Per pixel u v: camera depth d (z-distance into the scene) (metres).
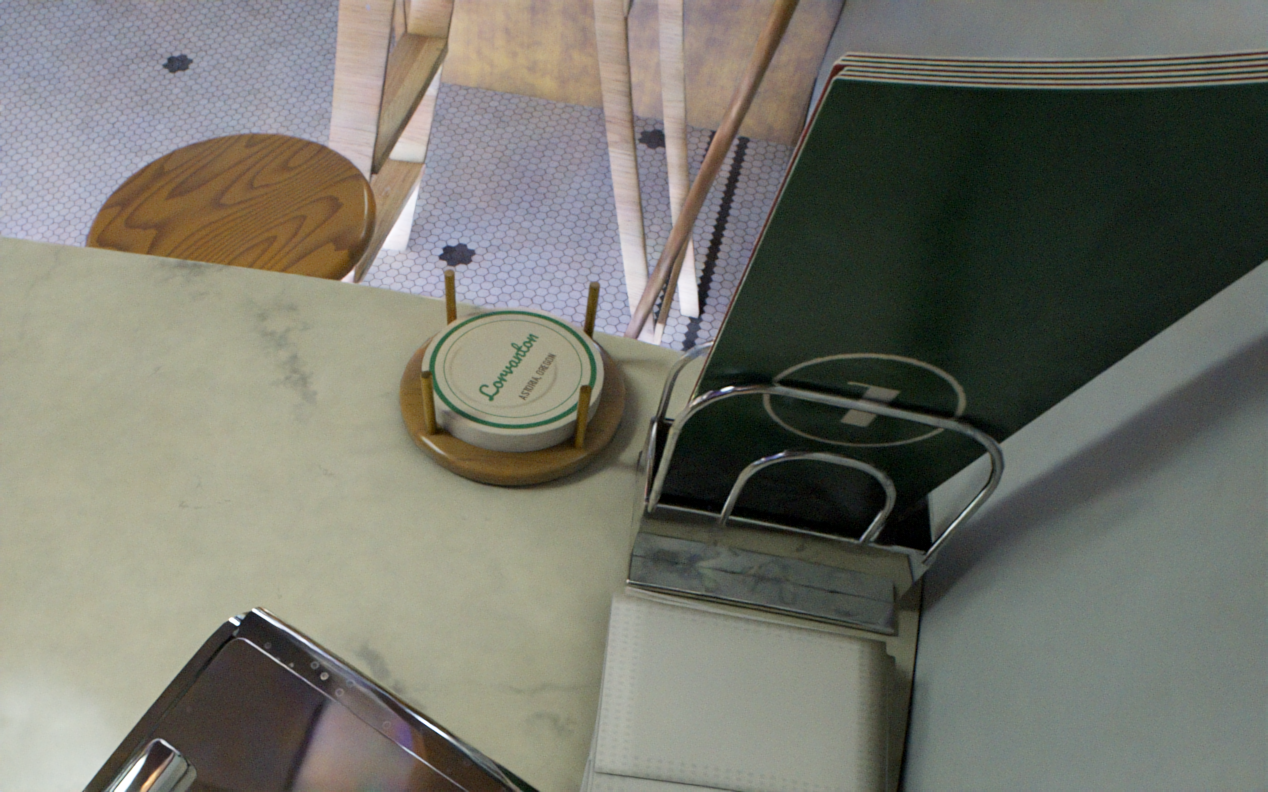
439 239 1.694
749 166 1.752
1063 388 0.203
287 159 0.820
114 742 0.336
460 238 1.692
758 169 1.748
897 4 0.854
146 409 0.390
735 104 0.725
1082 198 0.143
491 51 1.776
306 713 0.180
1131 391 0.218
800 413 0.254
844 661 0.316
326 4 2.005
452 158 1.785
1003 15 0.452
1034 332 0.183
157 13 2.019
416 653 0.343
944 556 0.332
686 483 0.339
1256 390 0.173
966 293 0.174
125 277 0.421
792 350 0.216
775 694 0.312
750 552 0.326
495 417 0.349
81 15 2.026
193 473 0.375
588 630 0.343
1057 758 0.212
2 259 0.432
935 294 0.177
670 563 0.346
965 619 0.296
